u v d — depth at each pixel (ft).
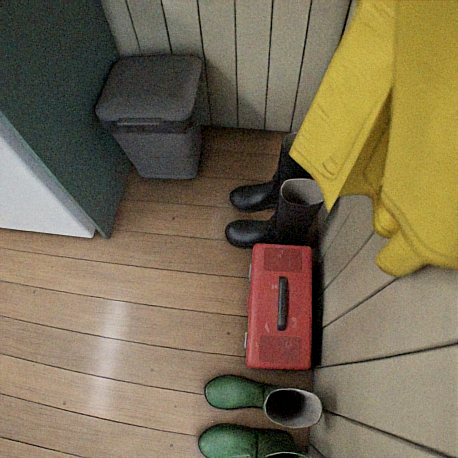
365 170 1.414
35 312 3.684
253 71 3.793
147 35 3.433
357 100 1.104
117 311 3.688
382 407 1.542
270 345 2.939
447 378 1.039
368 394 1.765
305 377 3.343
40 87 2.395
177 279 3.839
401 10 0.633
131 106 3.159
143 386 3.336
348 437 1.957
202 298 3.739
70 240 4.079
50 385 3.326
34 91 2.332
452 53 0.647
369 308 1.975
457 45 0.628
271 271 3.242
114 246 4.031
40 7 2.221
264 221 3.832
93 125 3.364
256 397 2.810
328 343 2.902
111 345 3.524
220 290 3.774
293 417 2.539
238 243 3.906
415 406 1.222
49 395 3.279
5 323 3.623
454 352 1.026
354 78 1.077
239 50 3.536
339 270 2.840
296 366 2.861
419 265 1.229
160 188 4.365
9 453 3.014
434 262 0.959
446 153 0.798
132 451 3.045
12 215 3.555
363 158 1.315
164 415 3.207
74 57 2.795
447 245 0.878
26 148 2.408
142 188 4.373
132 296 3.762
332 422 2.377
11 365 3.411
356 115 1.133
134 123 3.139
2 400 3.243
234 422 3.169
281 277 3.165
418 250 0.994
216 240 4.034
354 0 2.699
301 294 3.137
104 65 3.390
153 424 3.167
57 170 2.810
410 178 0.966
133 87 3.257
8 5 1.925
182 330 3.590
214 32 3.346
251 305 3.115
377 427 1.558
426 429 1.107
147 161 4.015
